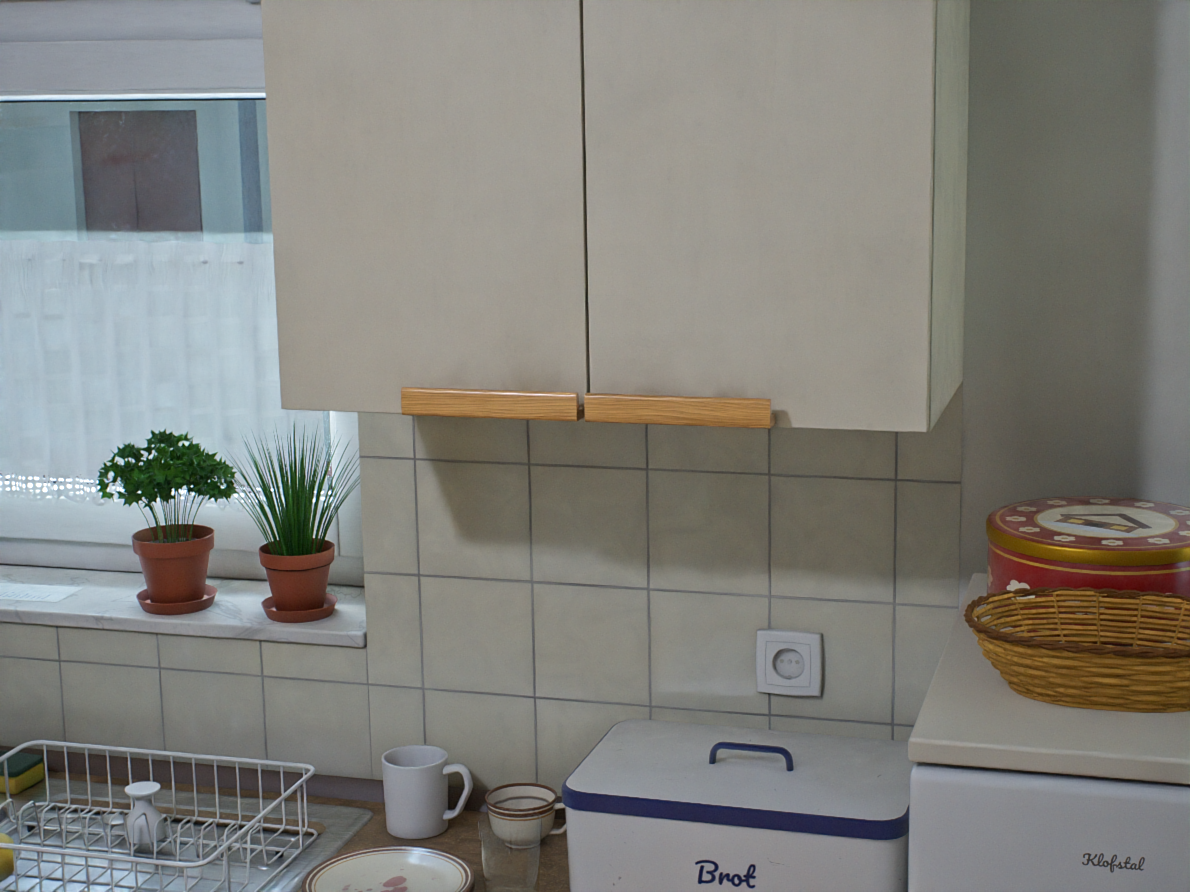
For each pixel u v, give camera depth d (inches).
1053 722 69.45
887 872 82.66
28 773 103.70
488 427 96.64
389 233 82.21
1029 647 70.34
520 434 96.25
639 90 78.11
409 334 82.85
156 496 103.65
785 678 94.63
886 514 92.01
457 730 100.37
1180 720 69.42
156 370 107.39
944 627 92.31
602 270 79.99
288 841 96.94
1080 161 86.56
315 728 102.61
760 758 89.46
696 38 77.08
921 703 93.35
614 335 80.39
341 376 84.09
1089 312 87.72
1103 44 85.34
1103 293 87.39
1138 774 66.15
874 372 77.74
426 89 80.53
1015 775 67.49
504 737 99.72
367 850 92.72
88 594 108.60
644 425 94.41
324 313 83.73
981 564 91.30
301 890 90.90
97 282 108.03
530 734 99.29
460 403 81.56
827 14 75.52
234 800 101.61
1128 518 82.07
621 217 79.33
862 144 76.12
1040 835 67.34
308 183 82.77
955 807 67.98
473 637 99.10
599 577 96.59
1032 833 67.40
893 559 92.34
